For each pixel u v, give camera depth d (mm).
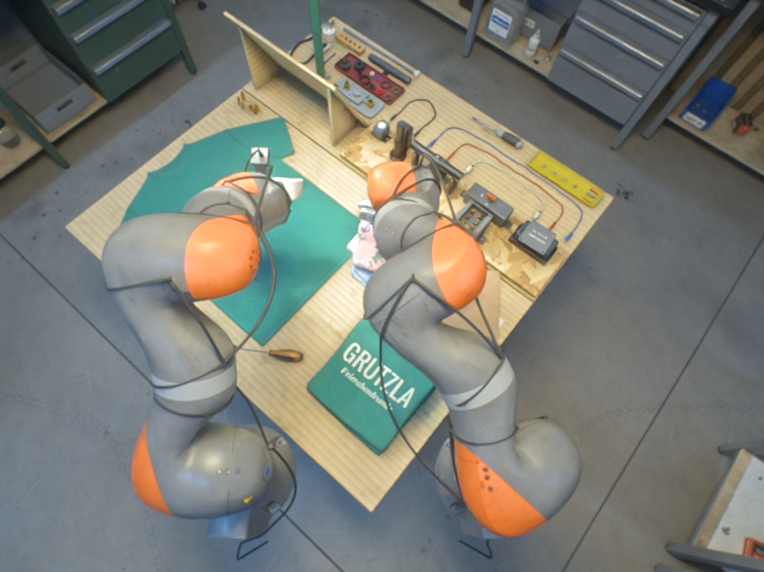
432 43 2999
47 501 1972
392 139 1625
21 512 1954
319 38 1569
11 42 2566
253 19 3030
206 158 1590
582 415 2167
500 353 817
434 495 2024
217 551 1923
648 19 2085
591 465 2088
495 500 830
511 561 1940
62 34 2164
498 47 2791
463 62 2947
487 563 1935
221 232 698
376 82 1737
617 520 2009
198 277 681
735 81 2643
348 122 1599
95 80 2386
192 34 2967
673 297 2399
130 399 2134
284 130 1642
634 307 2372
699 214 2586
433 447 2096
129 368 2185
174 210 1513
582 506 2025
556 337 2302
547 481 833
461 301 776
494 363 810
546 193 1584
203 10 3047
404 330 792
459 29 3052
